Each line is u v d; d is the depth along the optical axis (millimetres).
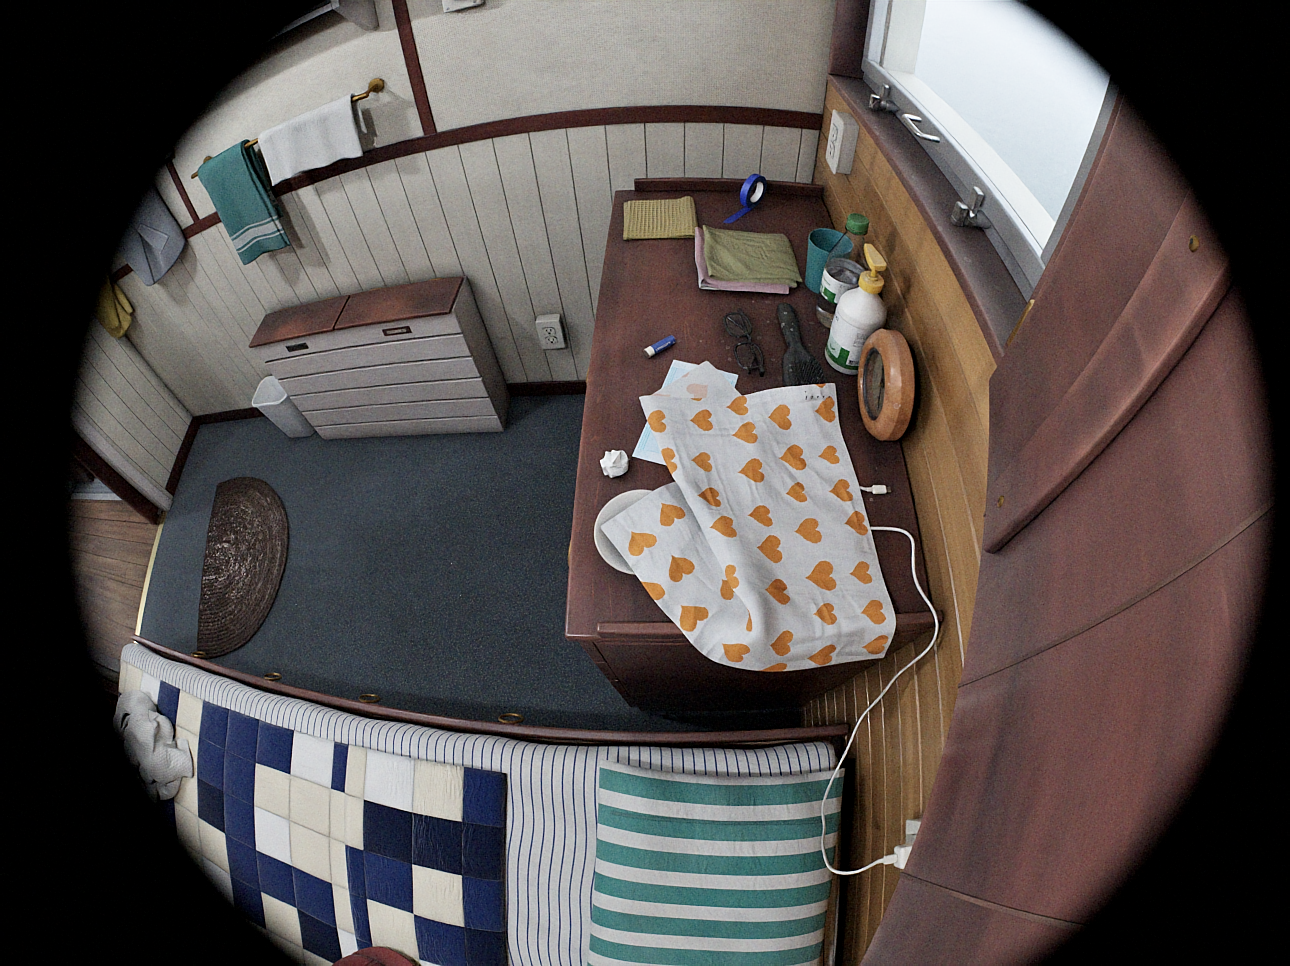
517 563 1568
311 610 1483
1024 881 117
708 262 889
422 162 1025
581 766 833
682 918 618
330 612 1483
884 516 686
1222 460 94
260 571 1535
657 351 809
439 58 781
